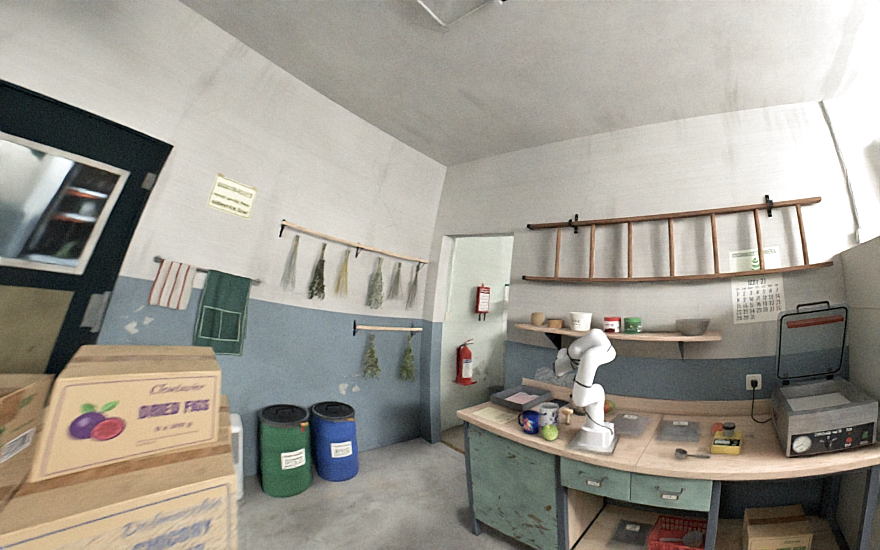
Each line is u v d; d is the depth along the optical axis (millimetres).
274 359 928
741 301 1475
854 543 503
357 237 1782
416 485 1111
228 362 650
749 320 1420
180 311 486
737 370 1339
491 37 1324
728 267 1572
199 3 521
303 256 1324
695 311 1545
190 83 596
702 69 1552
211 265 701
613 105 1902
